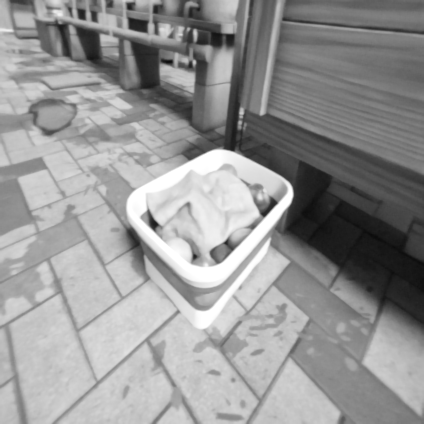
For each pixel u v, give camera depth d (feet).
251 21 1.873
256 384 1.499
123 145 3.919
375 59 1.436
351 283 2.149
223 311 1.854
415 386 1.569
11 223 2.381
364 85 1.505
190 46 3.956
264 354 1.637
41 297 1.824
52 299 1.824
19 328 1.648
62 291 1.889
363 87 1.511
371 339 1.784
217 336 1.700
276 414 1.393
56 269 2.030
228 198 2.081
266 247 2.275
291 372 1.567
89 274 2.012
